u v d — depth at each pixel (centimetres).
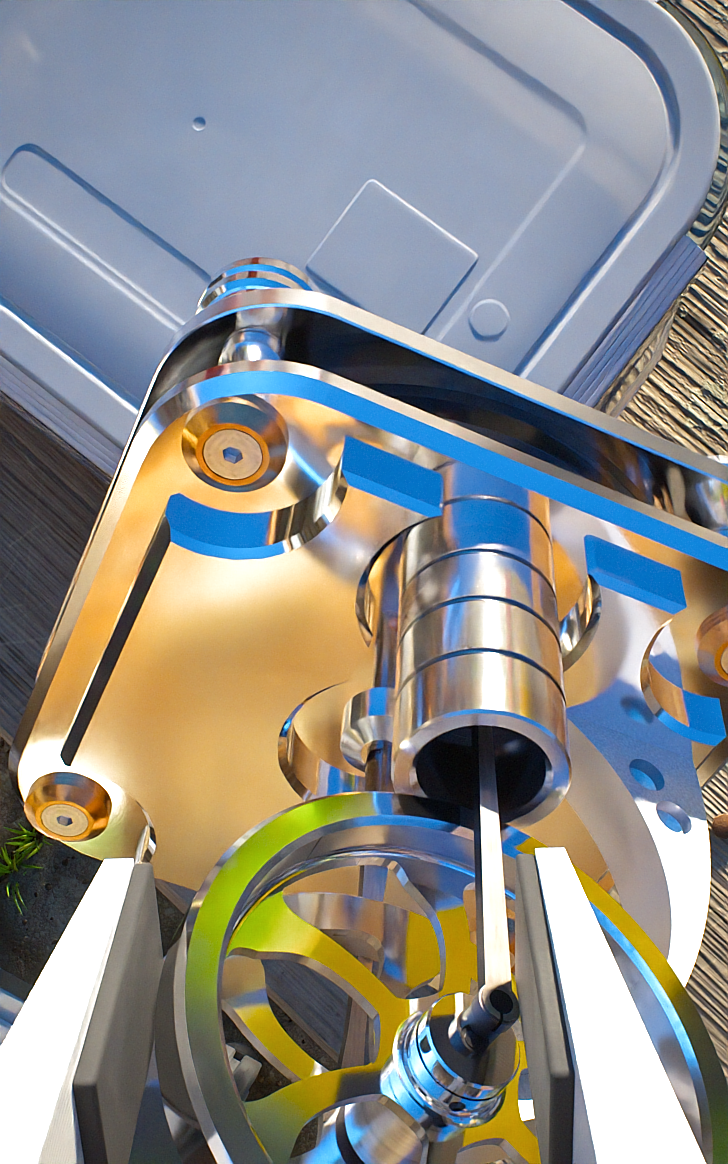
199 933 14.0
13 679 38.1
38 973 118.3
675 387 35.9
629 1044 11.3
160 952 14.7
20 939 118.6
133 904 13.7
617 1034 11.5
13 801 119.1
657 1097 10.7
